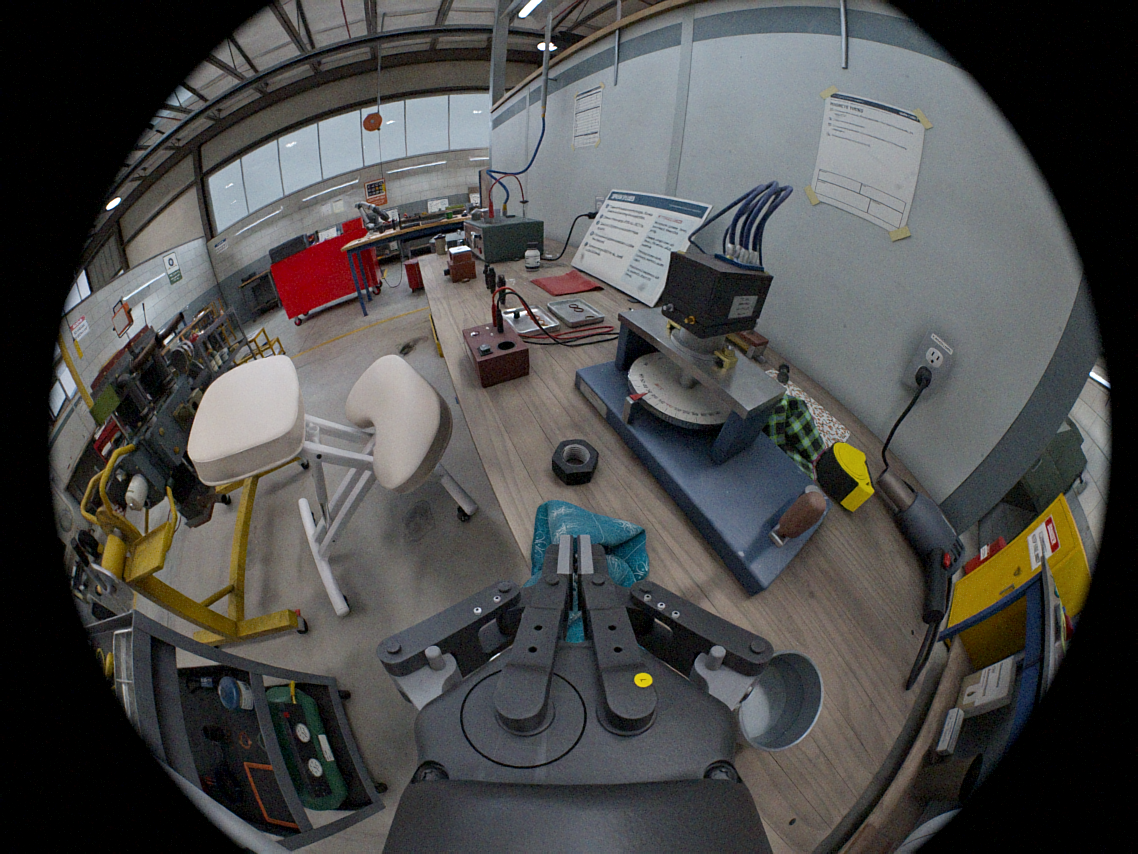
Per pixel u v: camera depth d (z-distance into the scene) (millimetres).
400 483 786
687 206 585
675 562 268
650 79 450
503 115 1223
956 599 665
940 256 181
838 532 283
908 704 99
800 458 367
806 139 282
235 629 492
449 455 1473
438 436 832
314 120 1832
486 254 929
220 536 855
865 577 235
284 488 1191
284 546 966
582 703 56
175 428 404
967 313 172
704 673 67
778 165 374
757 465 320
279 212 2684
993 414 162
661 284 657
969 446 222
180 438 430
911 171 141
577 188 1007
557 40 1923
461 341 538
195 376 597
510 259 988
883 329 351
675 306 283
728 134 417
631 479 336
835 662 174
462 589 1016
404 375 960
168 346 1127
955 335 210
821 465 337
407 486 811
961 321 190
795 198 390
